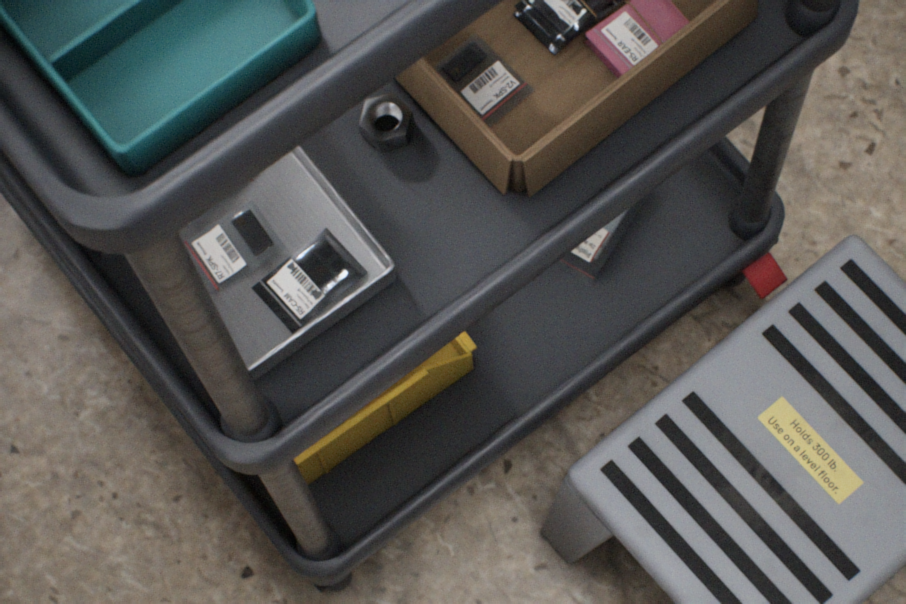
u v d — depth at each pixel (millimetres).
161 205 688
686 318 1604
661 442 1337
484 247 1089
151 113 717
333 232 1089
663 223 1465
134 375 1590
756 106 1113
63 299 1612
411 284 1082
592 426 1575
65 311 1609
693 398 1346
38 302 1611
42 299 1612
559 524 1461
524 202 1098
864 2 1698
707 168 1479
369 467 1405
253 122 695
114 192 710
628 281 1450
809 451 1334
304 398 1061
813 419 1342
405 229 1093
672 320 1437
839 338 1361
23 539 1547
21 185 1078
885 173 1646
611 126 1097
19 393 1586
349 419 1412
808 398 1347
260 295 1076
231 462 1035
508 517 1551
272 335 1070
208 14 730
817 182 1643
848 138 1656
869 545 1313
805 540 1315
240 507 1554
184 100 719
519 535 1546
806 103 1667
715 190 1473
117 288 1081
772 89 1107
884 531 1316
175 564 1540
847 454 1334
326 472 1395
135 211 685
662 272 1452
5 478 1563
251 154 703
